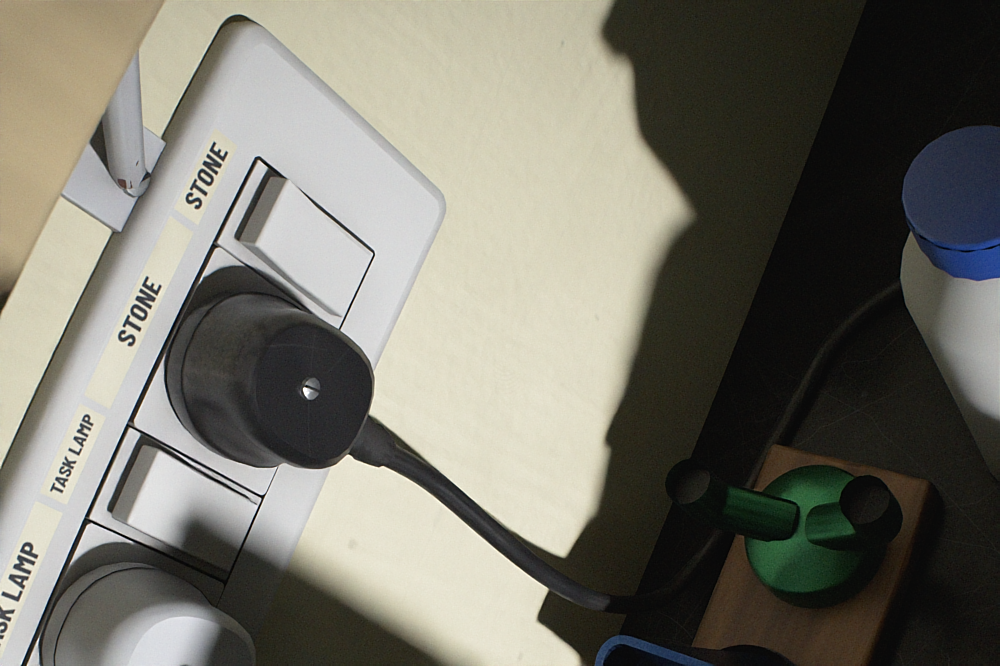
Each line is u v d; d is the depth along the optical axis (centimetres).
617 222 41.7
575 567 45.3
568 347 41.5
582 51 37.9
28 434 26.9
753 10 44.5
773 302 49.3
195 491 29.7
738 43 44.3
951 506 42.9
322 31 30.2
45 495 27.1
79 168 26.1
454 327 37.0
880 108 49.1
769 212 49.1
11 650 27.5
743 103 45.6
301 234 29.8
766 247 49.6
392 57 32.2
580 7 37.2
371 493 36.3
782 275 49.4
